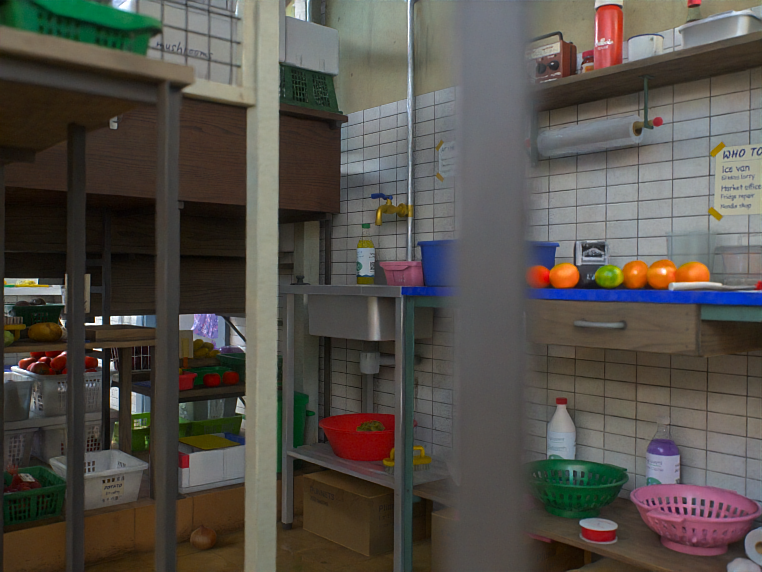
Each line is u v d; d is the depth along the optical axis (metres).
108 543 2.346
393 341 2.851
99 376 3.072
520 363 0.189
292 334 2.668
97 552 2.324
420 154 2.740
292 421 2.671
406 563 2.184
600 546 1.711
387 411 2.877
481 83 0.199
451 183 0.207
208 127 2.539
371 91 2.951
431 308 2.525
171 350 1.015
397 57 2.835
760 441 1.831
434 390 2.684
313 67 2.776
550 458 2.176
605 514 1.947
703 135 1.939
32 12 0.902
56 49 0.889
